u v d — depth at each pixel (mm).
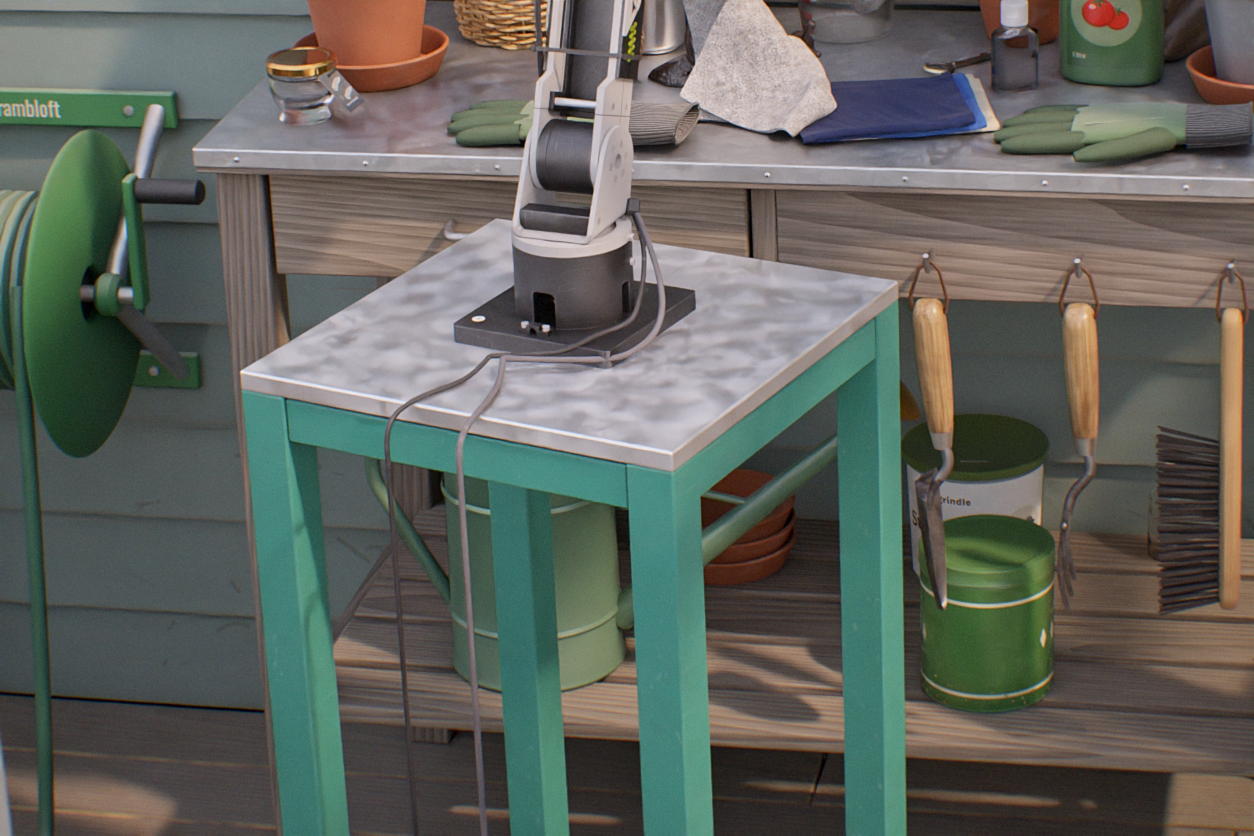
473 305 2785
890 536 2853
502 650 3081
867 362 2771
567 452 2545
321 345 2717
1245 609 3403
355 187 3100
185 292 3747
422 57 3226
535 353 2650
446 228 3071
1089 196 2936
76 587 3905
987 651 3203
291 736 2774
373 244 3116
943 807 3634
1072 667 3305
